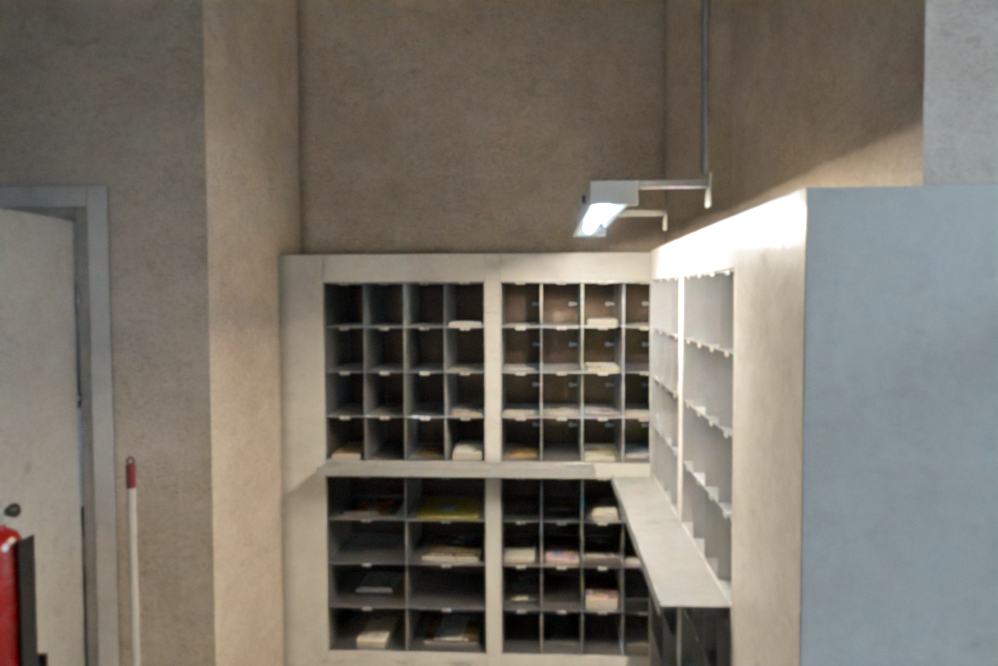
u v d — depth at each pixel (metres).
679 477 2.211
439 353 3.368
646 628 3.150
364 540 3.309
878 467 1.150
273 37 2.933
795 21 2.106
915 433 1.145
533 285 3.333
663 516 2.252
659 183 1.803
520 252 3.220
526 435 3.362
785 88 2.194
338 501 3.195
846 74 1.751
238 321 2.594
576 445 3.298
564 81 3.181
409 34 3.207
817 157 1.938
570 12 3.168
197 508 2.395
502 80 3.194
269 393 2.886
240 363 2.611
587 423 3.345
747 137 2.605
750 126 2.567
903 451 1.147
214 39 2.409
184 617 2.412
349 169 3.245
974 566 1.148
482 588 3.221
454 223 3.230
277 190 2.975
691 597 1.650
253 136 2.730
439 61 3.205
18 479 2.107
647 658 2.981
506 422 3.354
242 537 2.626
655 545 1.993
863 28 1.658
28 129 2.373
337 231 3.258
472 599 3.105
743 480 1.499
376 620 3.257
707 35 1.784
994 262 1.128
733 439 1.578
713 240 1.762
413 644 3.093
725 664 1.751
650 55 3.158
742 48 2.670
